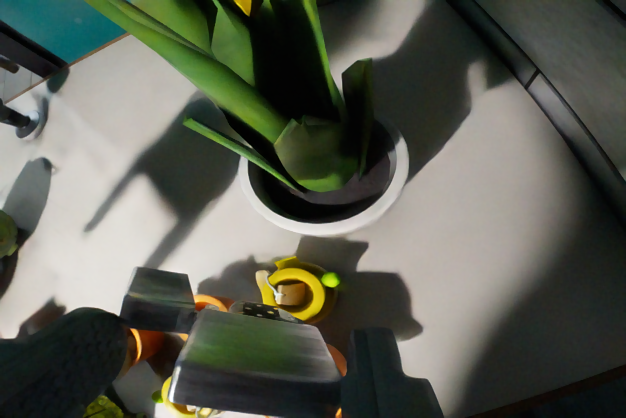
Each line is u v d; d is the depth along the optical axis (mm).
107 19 480
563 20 220
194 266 331
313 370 70
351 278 294
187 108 393
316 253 308
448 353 257
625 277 239
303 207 235
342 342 279
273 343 81
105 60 462
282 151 131
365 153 157
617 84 202
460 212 289
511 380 238
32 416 56
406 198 304
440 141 312
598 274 246
